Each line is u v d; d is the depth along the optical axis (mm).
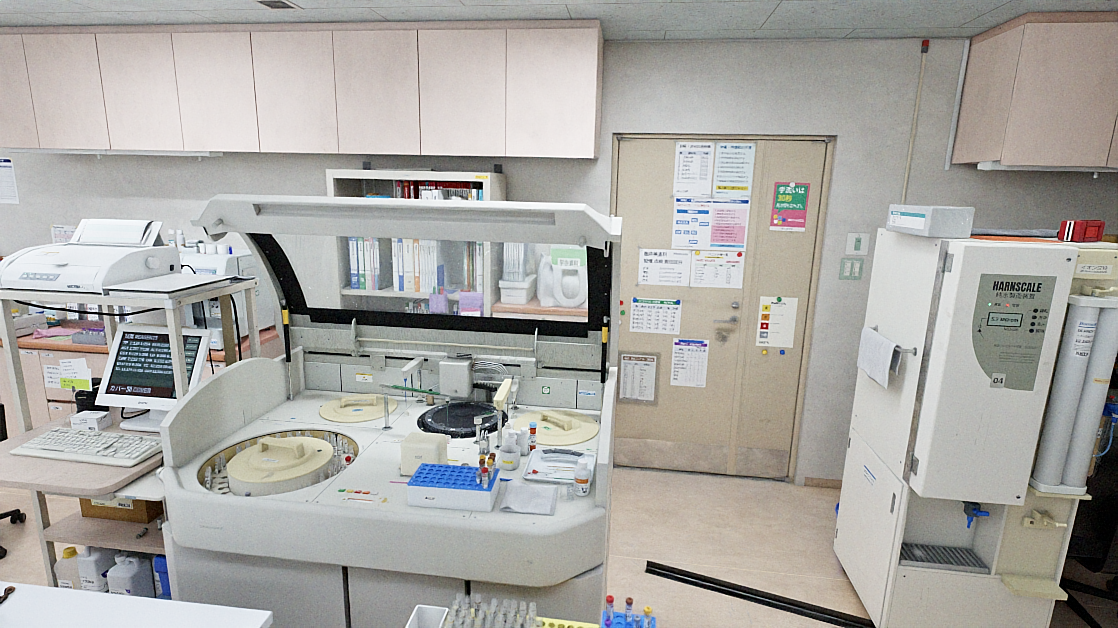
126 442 1928
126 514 2190
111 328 2377
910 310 2115
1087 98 2500
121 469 1807
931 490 1970
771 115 3088
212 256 3250
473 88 2838
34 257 1990
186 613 1384
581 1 2472
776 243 3269
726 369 3458
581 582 1504
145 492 1737
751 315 3371
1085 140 2534
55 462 1841
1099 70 2473
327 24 2898
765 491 3418
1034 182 2987
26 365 3320
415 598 1576
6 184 3792
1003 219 3042
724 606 2470
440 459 1675
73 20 2972
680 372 3498
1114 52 2452
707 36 2995
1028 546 2069
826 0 2384
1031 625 2115
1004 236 2091
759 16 2627
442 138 2910
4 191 3805
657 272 3392
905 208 2090
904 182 3062
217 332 3143
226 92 3010
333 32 2873
